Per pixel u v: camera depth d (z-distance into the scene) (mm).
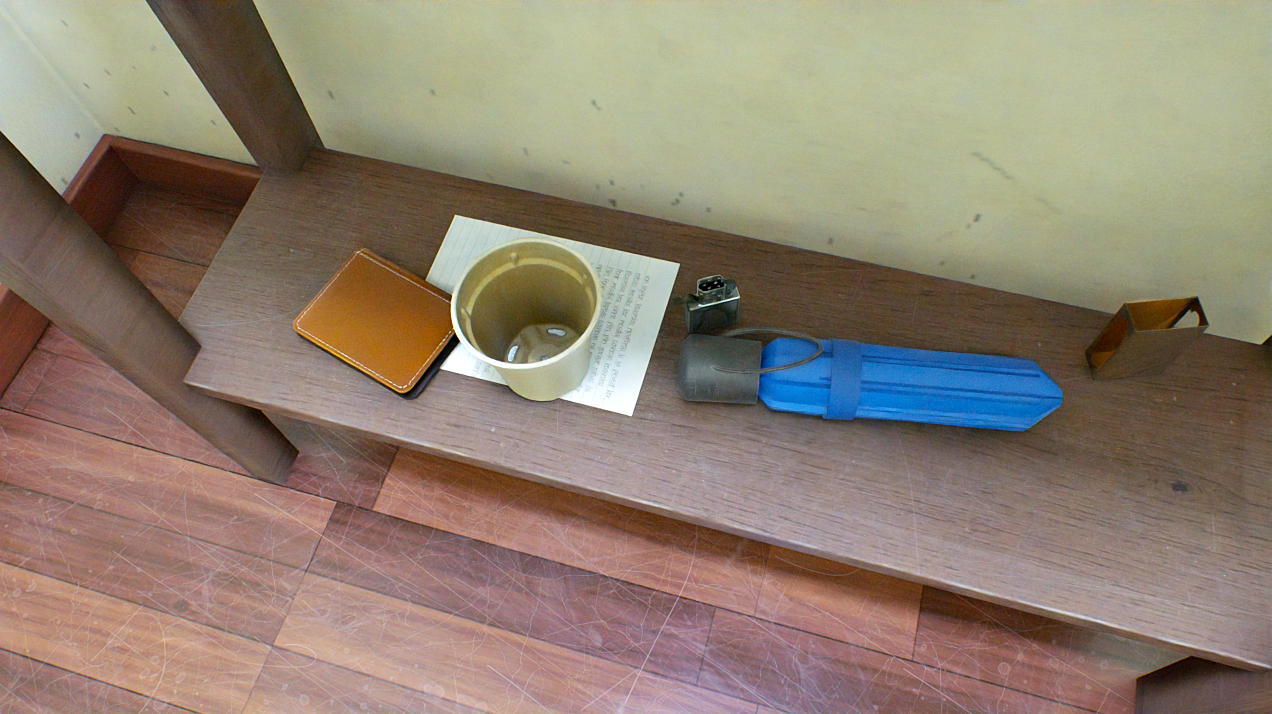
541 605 778
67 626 788
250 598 791
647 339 659
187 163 931
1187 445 606
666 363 651
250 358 667
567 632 767
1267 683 547
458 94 737
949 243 727
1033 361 595
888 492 601
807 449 617
